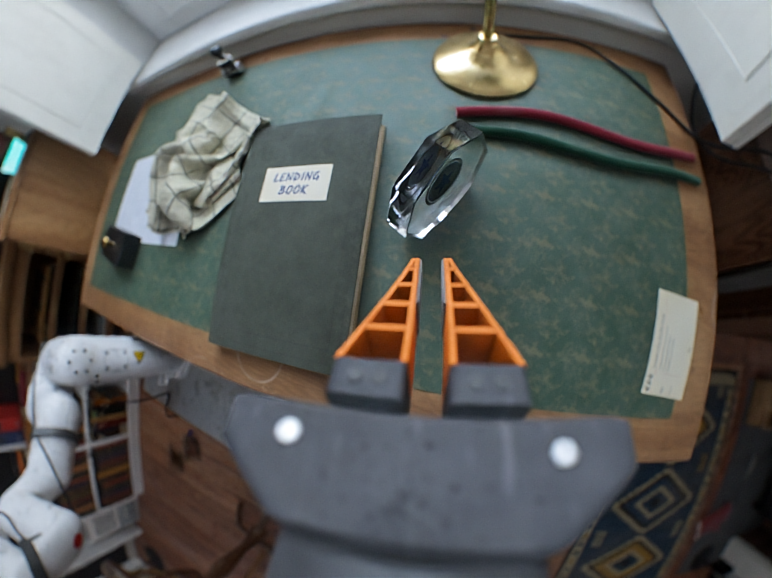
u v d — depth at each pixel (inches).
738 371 22.71
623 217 9.40
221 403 20.76
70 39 9.92
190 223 14.35
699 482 21.81
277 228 12.47
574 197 10.14
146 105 21.44
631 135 9.46
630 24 7.58
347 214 11.62
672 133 8.70
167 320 15.26
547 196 10.48
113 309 17.50
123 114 25.17
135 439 52.79
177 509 48.39
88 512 33.79
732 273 8.31
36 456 7.72
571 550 27.61
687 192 8.36
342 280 11.29
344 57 14.42
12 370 29.38
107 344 14.94
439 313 11.14
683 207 8.42
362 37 14.43
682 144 8.48
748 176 6.00
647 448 7.76
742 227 7.09
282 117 14.83
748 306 10.23
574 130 10.37
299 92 14.83
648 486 25.79
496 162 11.24
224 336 12.54
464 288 4.07
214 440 47.07
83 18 9.84
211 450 47.04
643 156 9.22
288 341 11.58
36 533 4.62
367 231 12.28
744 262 7.14
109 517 41.82
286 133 13.23
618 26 8.19
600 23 9.19
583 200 10.01
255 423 2.22
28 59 7.30
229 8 15.96
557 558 28.16
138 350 17.40
